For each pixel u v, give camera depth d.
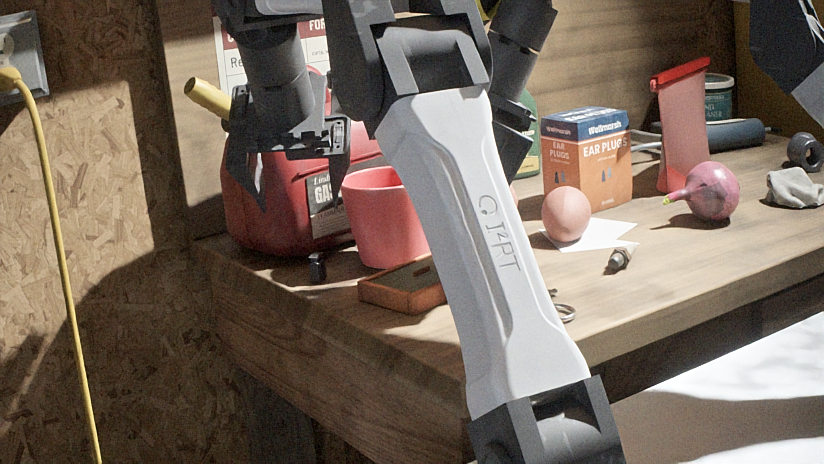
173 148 1.351
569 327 0.952
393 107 0.628
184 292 1.423
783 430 0.816
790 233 1.121
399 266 1.103
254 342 1.308
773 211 1.203
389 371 0.990
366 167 1.225
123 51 1.279
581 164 1.234
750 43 0.811
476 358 0.619
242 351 1.354
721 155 1.480
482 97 0.633
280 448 1.472
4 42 1.164
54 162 1.286
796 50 0.787
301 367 1.201
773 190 1.215
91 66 1.267
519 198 1.368
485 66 0.645
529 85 1.537
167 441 1.482
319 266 1.145
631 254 1.089
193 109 1.314
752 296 1.037
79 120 1.283
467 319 0.625
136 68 1.294
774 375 0.909
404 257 1.154
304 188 1.185
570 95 1.578
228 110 1.174
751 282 1.029
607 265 1.092
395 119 0.630
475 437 0.632
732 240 1.120
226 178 1.249
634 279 1.044
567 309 0.983
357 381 1.084
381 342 0.988
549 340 0.600
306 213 1.196
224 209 1.377
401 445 1.036
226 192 1.260
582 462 0.584
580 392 0.602
